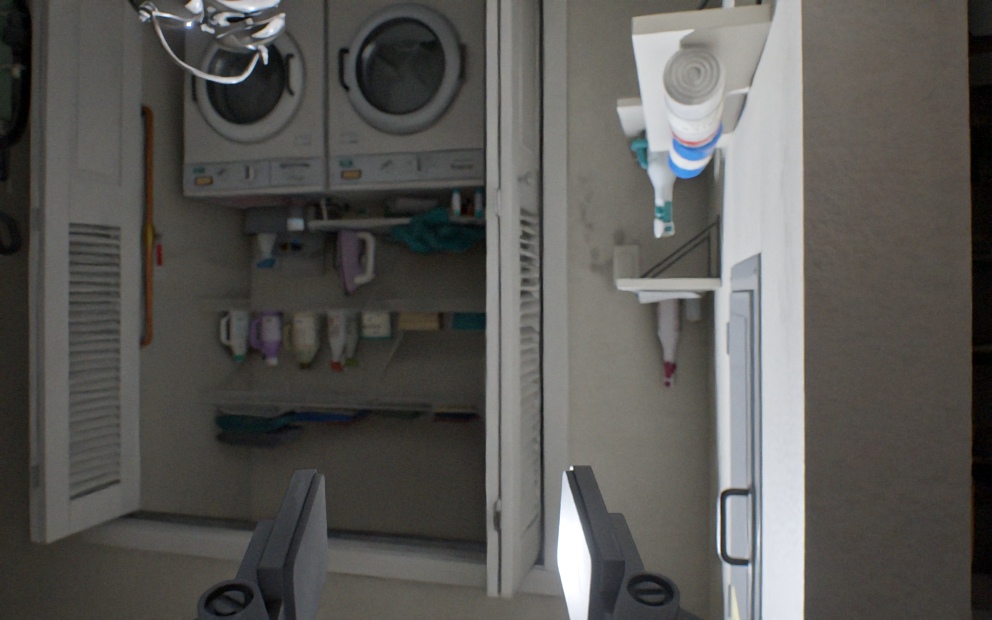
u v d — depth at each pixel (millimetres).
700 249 1911
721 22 660
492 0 1747
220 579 2287
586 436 1987
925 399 481
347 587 2171
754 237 801
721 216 1351
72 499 2181
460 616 2078
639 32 679
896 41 487
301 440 3384
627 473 1957
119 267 2379
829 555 496
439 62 2874
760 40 695
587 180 1991
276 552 147
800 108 509
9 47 2241
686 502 1916
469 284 3174
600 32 1985
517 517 1777
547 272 2001
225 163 2649
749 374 777
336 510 3334
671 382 1772
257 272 3452
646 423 1944
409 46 2824
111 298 2344
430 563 2085
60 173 2146
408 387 3246
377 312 2916
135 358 2438
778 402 622
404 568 2106
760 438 738
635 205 1956
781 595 603
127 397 2402
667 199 1418
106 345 2328
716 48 718
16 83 2520
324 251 3345
